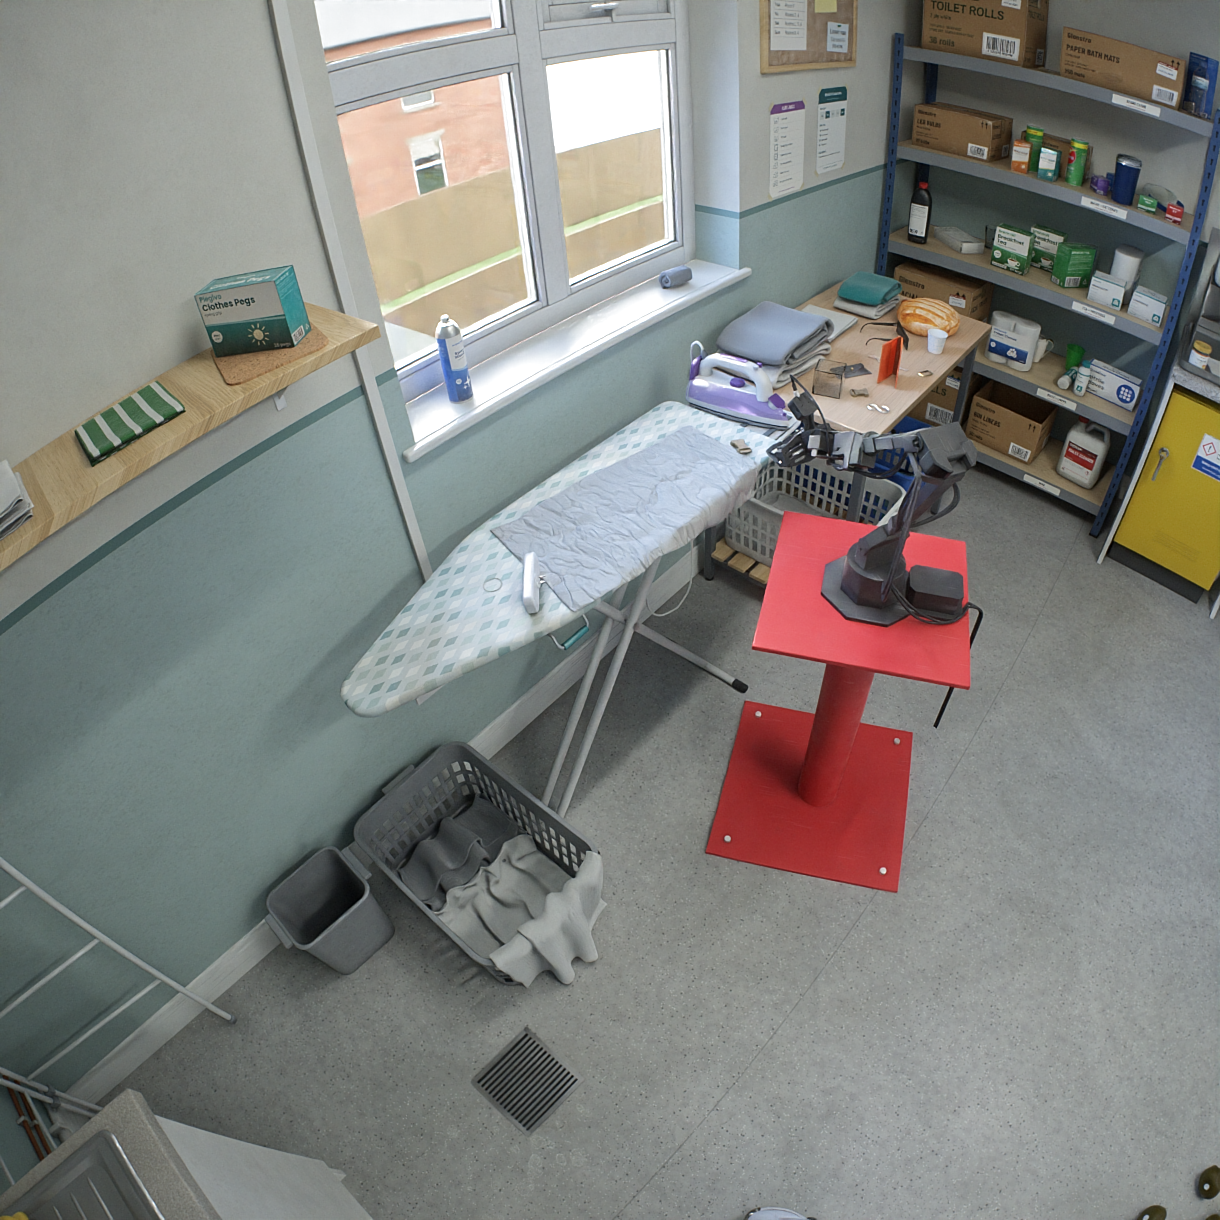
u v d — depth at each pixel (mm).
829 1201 1317
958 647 1366
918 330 2200
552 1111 1521
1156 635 2351
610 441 1774
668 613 2545
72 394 915
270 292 928
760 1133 1451
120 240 860
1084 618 2441
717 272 2067
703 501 1579
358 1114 1519
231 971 1730
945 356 2117
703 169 1927
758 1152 1420
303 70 923
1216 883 1677
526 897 1913
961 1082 1464
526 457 1787
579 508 1596
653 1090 1547
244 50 834
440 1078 1587
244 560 1309
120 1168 704
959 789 2031
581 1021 1679
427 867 1946
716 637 2519
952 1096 1444
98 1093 1473
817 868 1902
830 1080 1520
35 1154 1096
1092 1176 1223
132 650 1190
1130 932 1642
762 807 2047
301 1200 1022
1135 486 2390
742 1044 1607
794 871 1904
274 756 1581
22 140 663
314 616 1505
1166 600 2465
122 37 685
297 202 1050
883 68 2133
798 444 1511
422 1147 1465
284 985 1757
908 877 1864
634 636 2549
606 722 2309
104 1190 681
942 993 1630
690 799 2099
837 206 2336
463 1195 1383
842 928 1788
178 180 879
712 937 1809
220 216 963
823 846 1945
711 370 1858
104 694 1175
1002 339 2610
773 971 1729
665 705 2338
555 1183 1401
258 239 1033
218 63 817
